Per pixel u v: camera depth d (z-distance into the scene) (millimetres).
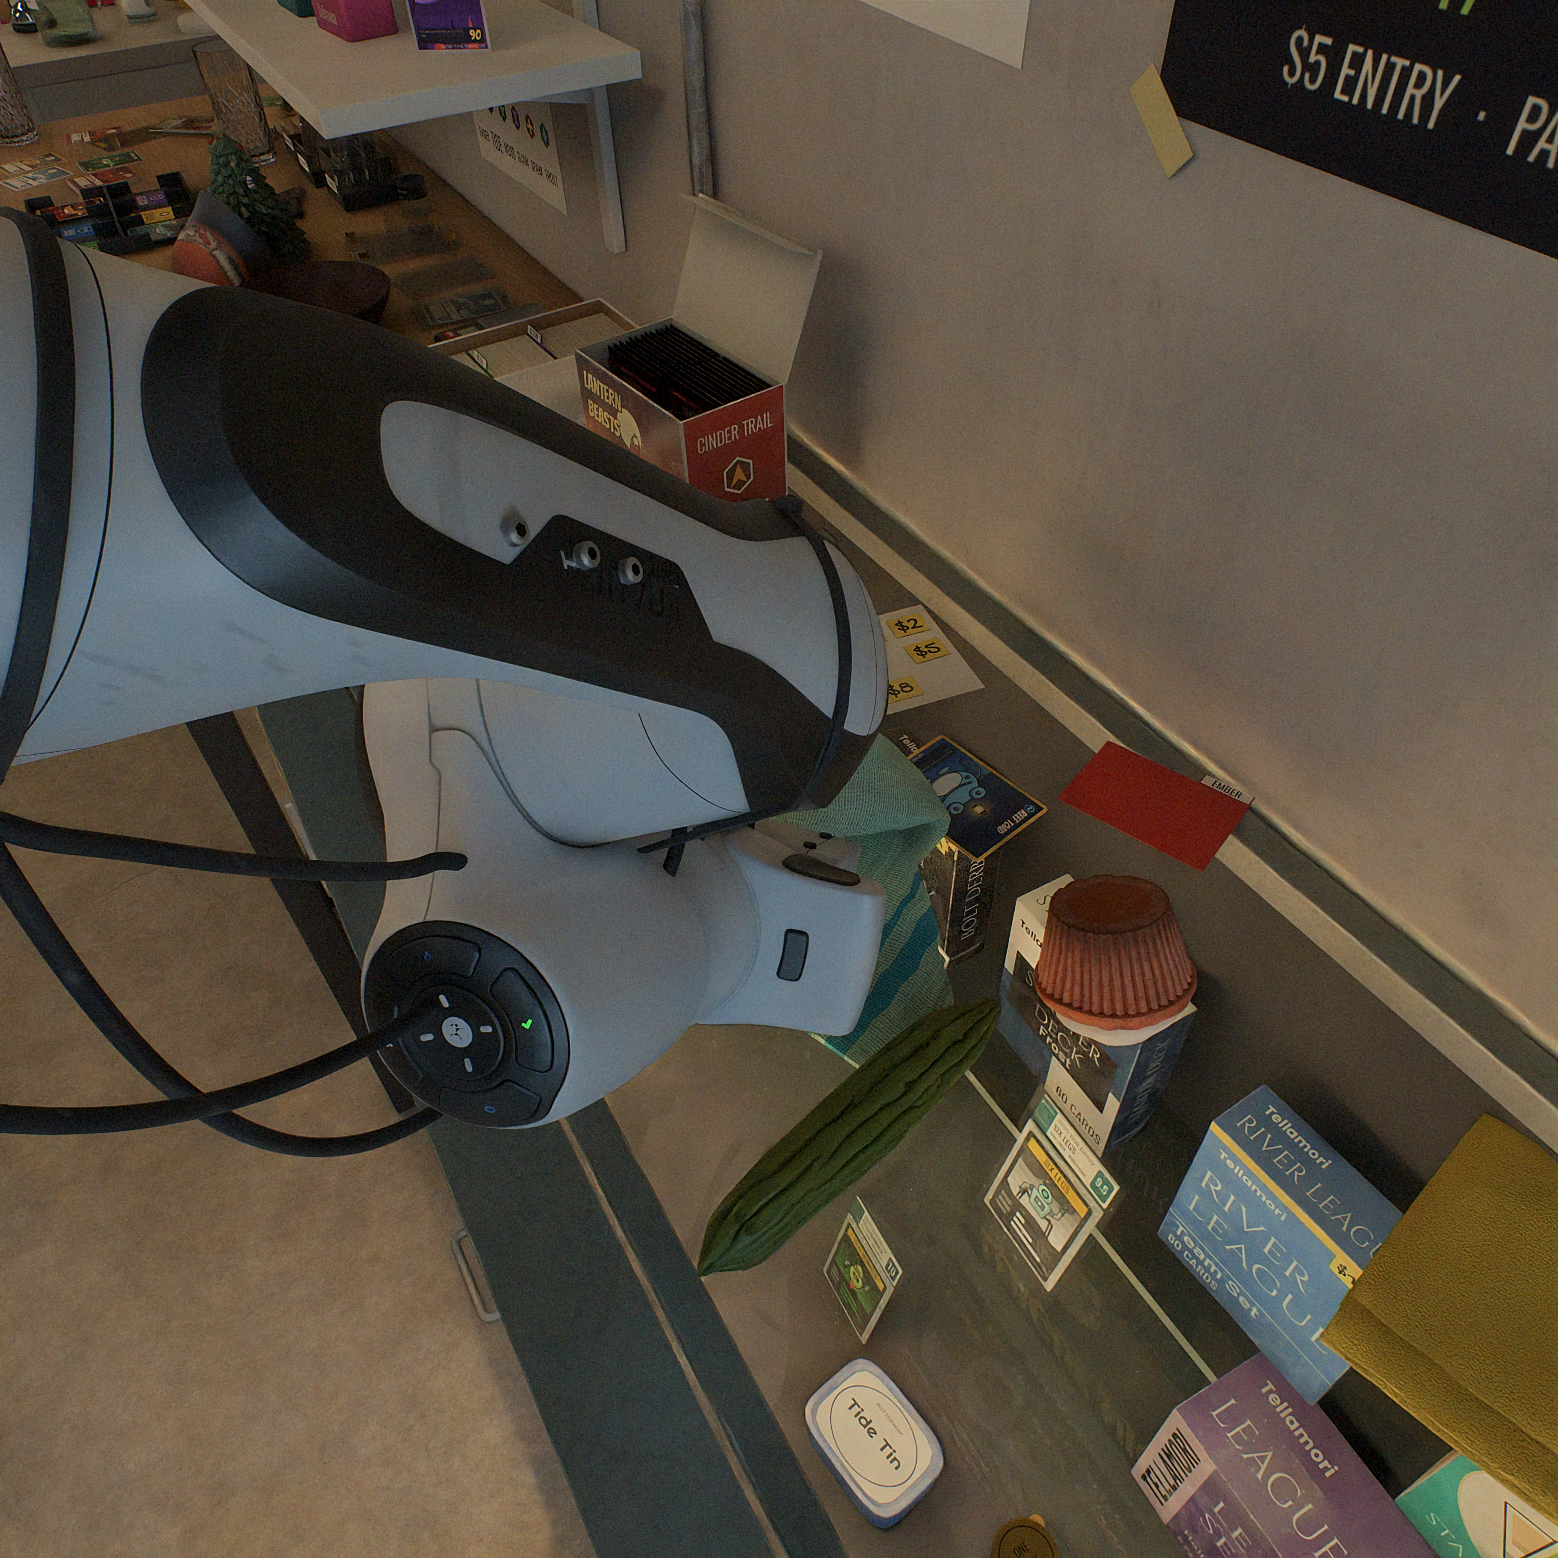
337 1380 1363
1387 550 540
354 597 206
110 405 183
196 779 2089
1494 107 426
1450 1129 621
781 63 814
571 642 248
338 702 784
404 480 213
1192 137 546
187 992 1761
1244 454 592
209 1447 1317
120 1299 1438
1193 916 747
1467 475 492
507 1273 509
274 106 1922
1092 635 758
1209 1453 782
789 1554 432
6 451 174
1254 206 531
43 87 2206
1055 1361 980
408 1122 367
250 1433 1326
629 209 1134
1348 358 520
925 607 893
